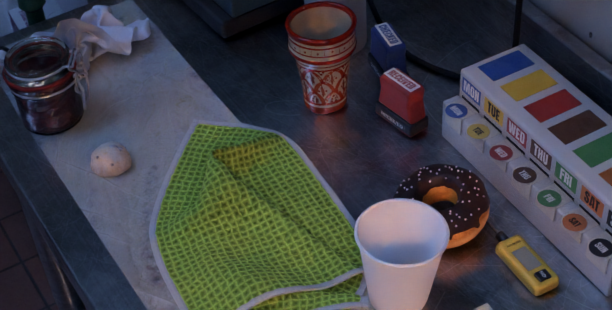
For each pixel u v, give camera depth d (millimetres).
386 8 1418
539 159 1128
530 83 1175
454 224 1097
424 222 1053
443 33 1382
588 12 1191
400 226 1066
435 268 1027
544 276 1081
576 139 1114
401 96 1214
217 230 1131
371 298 1065
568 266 1115
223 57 1349
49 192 1188
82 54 1308
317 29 1250
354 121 1267
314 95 1252
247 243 1125
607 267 1061
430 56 1349
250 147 1203
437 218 1037
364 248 1001
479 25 1337
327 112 1271
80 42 1301
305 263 1104
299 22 1230
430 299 1086
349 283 1092
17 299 2257
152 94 1298
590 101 1155
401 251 1086
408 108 1219
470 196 1115
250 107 1284
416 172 1148
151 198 1179
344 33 1187
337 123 1264
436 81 1316
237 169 1197
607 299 1086
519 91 1165
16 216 2421
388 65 1278
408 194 1127
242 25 1368
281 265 1102
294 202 1171
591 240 1068
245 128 1252
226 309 1057
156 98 1293
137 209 1168
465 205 1106
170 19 1404
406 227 1066
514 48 1217
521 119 1135
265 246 1122
